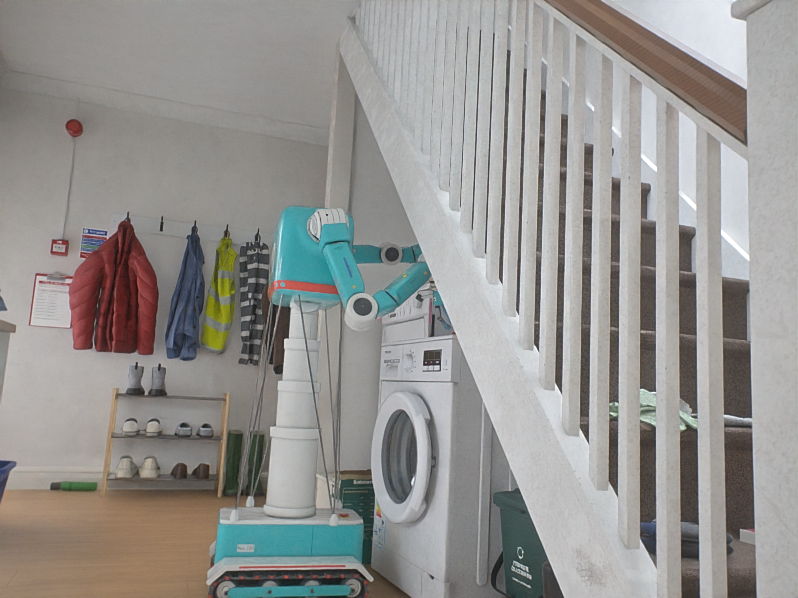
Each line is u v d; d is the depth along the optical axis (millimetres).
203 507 3598
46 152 4146
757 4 851
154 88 4184
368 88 2794
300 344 2270
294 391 2241
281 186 4607
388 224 3454
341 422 3257
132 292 4082
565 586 1163
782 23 820
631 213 1098
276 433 2224
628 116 1121
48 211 4112
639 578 986
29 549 2575
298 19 3308
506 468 2100
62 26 3511
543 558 1786
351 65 3138
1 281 3986
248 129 4567
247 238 4472
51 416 3992
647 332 1583
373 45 2785
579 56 1299
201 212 4411
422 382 2251
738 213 2097
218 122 4504
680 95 997
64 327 4060
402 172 2250
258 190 4552
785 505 752
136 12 3333
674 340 991
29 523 3018
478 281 1553
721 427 899
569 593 1150
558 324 1504
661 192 1026
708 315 914
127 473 3813
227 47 3622
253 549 2099
